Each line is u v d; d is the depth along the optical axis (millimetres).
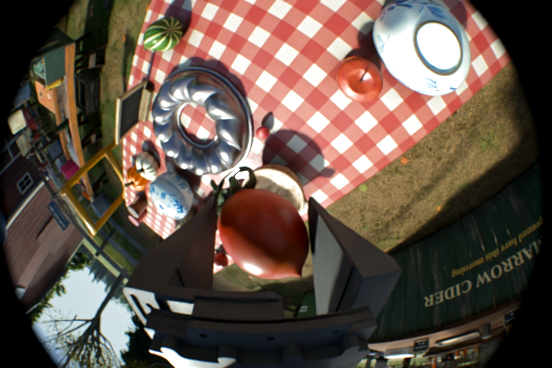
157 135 412
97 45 1168
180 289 61
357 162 352
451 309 824
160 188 470
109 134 2065
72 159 1990
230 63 303
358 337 56
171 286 62
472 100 681
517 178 695
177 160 448
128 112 365
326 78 275
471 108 717
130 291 58
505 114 572
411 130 272
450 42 104
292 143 374
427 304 1040
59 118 1483
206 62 311
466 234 1049
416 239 1541
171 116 393
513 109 507
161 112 373
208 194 558
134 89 328
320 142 353
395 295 1378
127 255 4128
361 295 72
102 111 1834
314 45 245
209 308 57
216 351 54
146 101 391
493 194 923
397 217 1471
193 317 54
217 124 352
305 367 53
